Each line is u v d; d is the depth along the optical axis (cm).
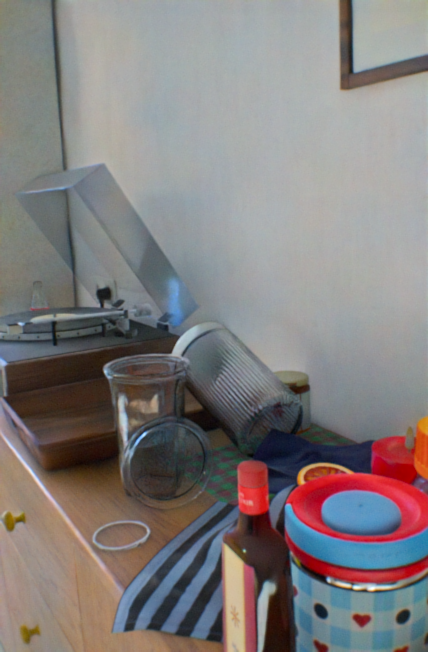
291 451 86.5
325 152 91.0
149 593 57.0
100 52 156.7
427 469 51.7
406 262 80.7
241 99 107.3
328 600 43.3
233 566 42.4
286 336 105.0
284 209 101.0
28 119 181.0
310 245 96.5
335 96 87.8
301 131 95.0
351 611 42.6
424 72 74.1
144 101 139.2
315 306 97.4
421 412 81.9
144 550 64.5
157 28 129.7
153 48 132.3
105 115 159.2
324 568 42.9
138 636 58.9
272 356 109.3
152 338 121.0
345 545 41.8
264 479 41.1
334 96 88.0
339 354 94.1
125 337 120.2
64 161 191.3
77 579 75.3
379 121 81.5
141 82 139.2
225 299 120.4
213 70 113.6
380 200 83.2
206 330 93.1
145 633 53.6
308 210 95.9
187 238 130.4
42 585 93.6
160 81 131.5
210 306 125.8
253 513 41.2
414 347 81.4
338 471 71.7
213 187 118.9
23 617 113.0
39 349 115.4
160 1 127.1
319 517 47.3
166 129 132.0
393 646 42.9
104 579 61.7
